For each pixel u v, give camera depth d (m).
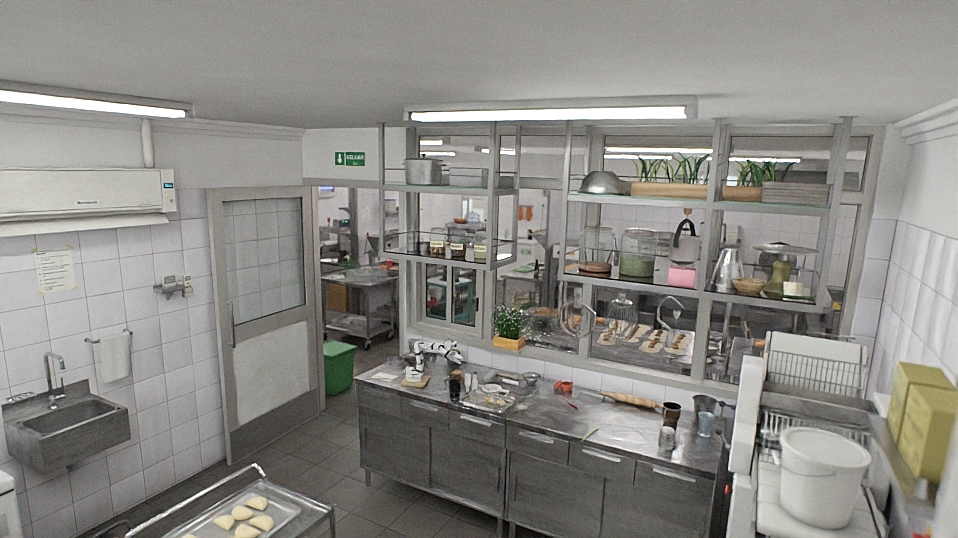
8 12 0.991
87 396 3.055
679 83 1.580
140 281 3.290
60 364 2.768
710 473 2.518
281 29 1.064
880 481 2.081
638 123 2.957
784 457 1.906
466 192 3.209
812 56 1.165
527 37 1.081
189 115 2.474
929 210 2.105
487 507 3.237
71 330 2.983
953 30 0.934
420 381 3.448
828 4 0.812
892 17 0.868
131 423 3.342
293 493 2.306
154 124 3.211
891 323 2.427
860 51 1.106
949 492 0.629
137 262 3.260
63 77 1.787
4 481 2.251
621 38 1.064
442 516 3.416
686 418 3.064
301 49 1.250
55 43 1.251
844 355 2.454
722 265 2.772
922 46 1.051
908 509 1.285
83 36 1.170
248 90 2.003
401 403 3.373
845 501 1.788
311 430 4.464
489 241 3.189
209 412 3.833
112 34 1.143
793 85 1.545
